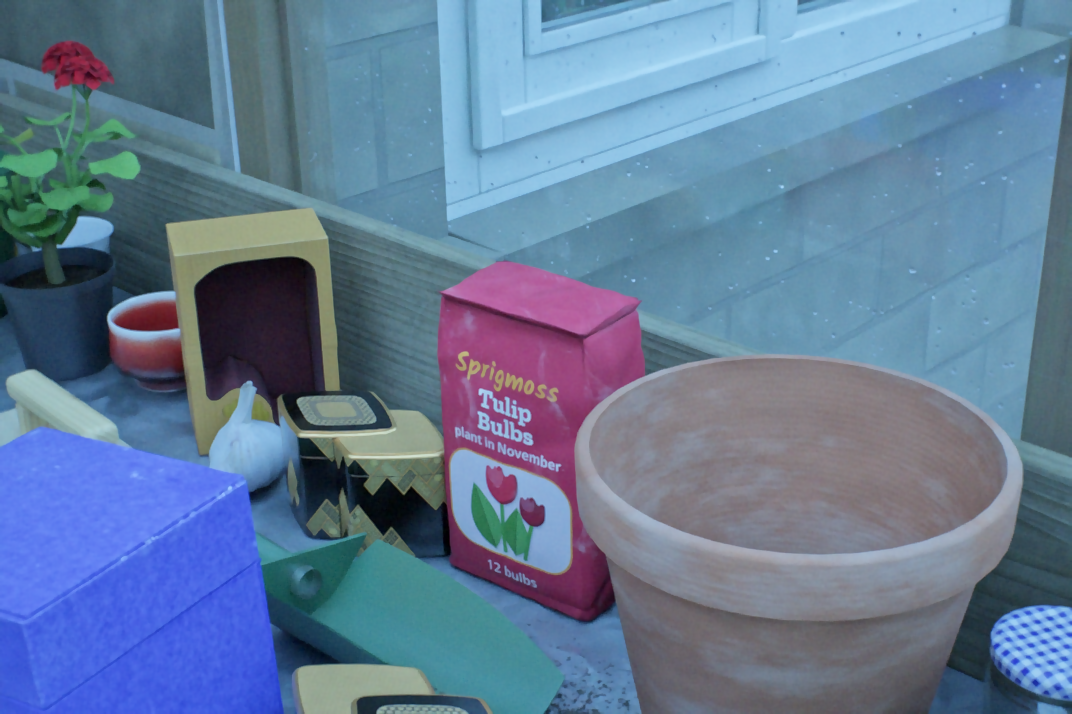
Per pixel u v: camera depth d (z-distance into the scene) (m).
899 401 0.775
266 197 1.173
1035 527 0.793
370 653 0.797
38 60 1.425
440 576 0.893
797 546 0.814
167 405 1.167
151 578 0.683
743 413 0.800
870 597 0.629
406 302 1.096
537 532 0.894
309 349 1.142
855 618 0.633
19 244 1.481
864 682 0.670
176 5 1.241
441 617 0.881
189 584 0.704
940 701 0.835
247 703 0.754
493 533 0.918
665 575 0.650
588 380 0.839
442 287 1.062
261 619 0.753
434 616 0.884
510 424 0.876
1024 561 0.805
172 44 1.263
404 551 0.965
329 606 0.916
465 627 0.871
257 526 1.008
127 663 0.679
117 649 0.672
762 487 0.809
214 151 1.275
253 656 0.752
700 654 0.675
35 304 1.172
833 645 0.652
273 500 1.038
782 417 0.801
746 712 0.683
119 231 1.344
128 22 1.295
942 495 0.756
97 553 0.669
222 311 1.110
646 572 0.657
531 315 0.846
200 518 0.704
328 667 0.746
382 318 1.121
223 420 1.087
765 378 0.797
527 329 0.856
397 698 0.719
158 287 1.329
